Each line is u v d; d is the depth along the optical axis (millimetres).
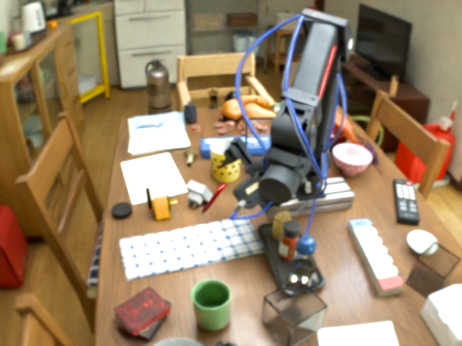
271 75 3810
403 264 755
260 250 797
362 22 2706
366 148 1072
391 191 980
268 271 752
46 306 1422
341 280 727
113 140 2644
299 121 625
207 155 1102
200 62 1675
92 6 3087
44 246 1730
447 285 693
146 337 595
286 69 657
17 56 1522
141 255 778
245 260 778
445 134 2084
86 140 2650
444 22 2019
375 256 751
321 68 644
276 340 614
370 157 1016
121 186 990
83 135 2717
